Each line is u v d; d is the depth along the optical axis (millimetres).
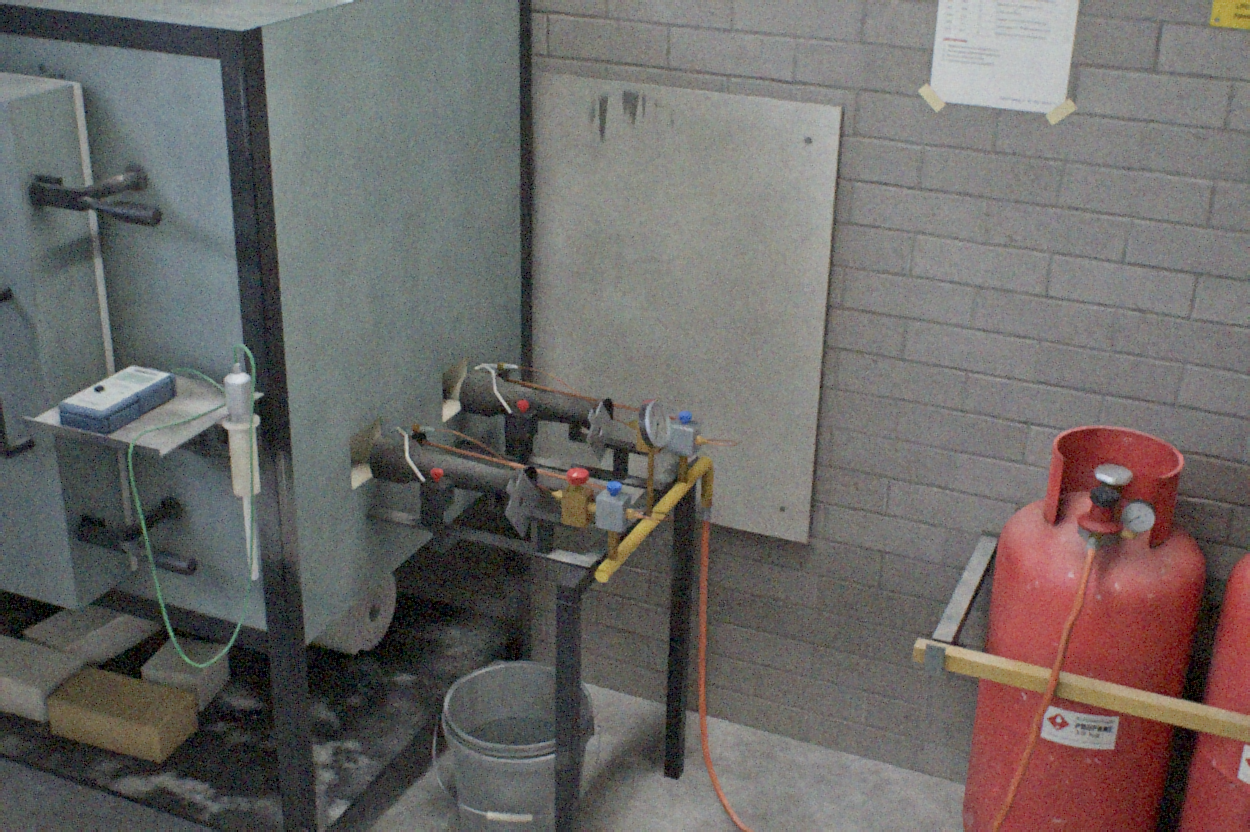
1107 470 2410
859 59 2527
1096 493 2304
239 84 1991
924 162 2546
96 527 2230
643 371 2867
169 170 2091
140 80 2056
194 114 2041
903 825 2838
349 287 2301
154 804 2610
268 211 2077
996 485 2701
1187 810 2511
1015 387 2623
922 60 2487
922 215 2579
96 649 2959
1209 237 2408
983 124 2485
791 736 3071
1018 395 2626
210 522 2300
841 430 2783
